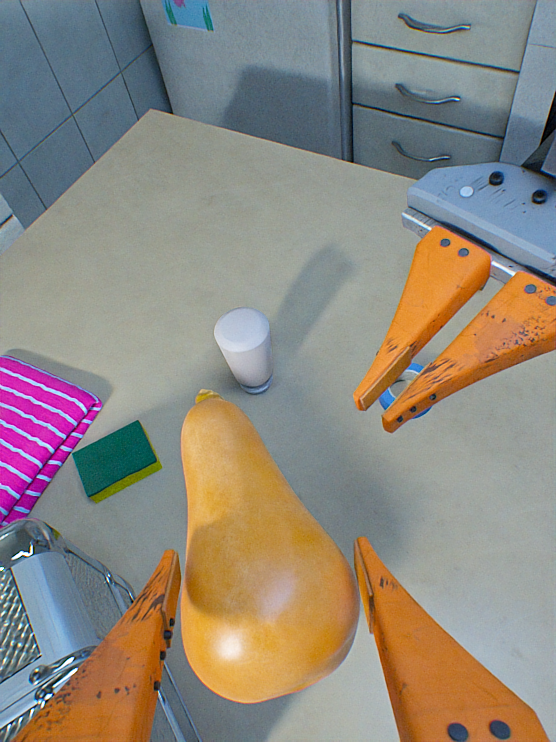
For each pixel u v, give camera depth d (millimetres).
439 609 534
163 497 625
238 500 220
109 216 879
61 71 1471
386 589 185
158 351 731
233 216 845
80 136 1594
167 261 813
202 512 222
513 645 511
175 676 531
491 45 1213
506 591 535
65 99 1512
